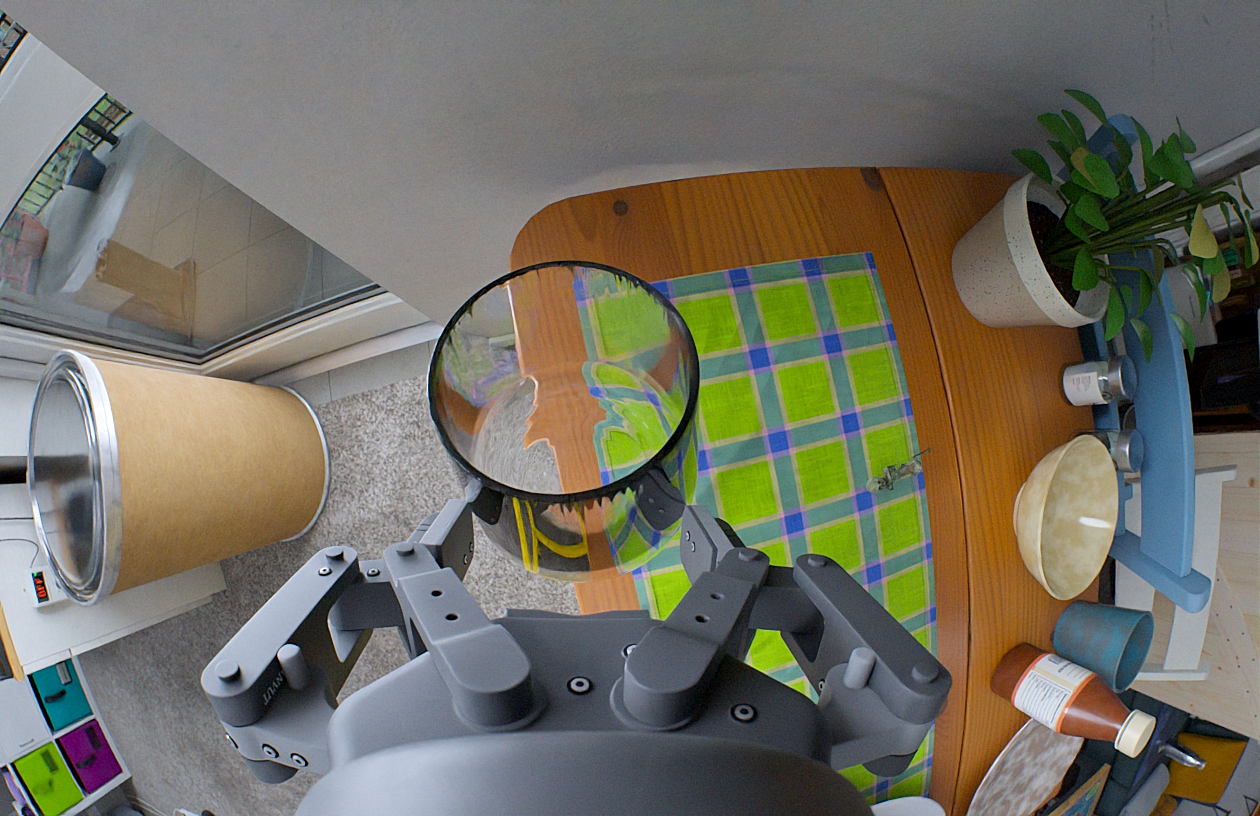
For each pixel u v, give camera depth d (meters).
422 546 0.107
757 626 0.112
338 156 0.194
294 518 0.850
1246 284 0.548
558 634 0.081
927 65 0.199
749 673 0.072
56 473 0.303
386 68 0.149
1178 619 0.356
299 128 0.160
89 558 0.307
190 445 0.518
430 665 0.066
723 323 0.292
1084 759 0.749
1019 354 0.310
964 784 0.289
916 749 0.063
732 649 0.093
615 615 0.090
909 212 0.308
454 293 0.456
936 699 0.059
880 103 0.246
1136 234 0.150
